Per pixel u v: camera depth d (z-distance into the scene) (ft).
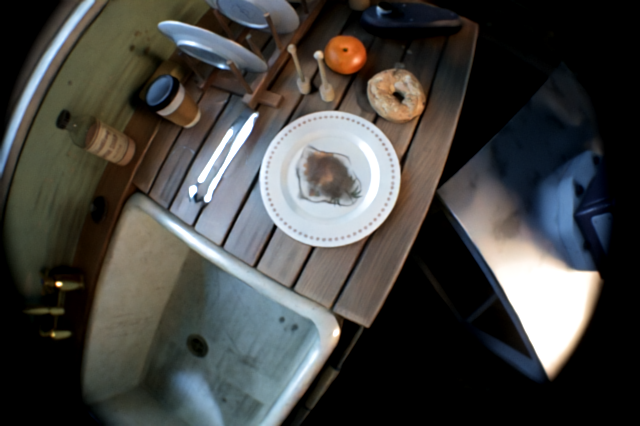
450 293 3.649
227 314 2.181
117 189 1.579
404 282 3.842
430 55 1.362
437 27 1.241
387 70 1.284
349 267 1.209
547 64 3.330
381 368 3.580
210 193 1.410
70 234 1.488
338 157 1.304
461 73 1.302
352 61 1.299
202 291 2.268
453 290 3.649
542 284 1.072
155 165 1.544
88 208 1.606
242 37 1.562
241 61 1.172
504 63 4.230
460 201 1.291
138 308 1.918
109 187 1.602
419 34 1.289
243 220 1.353
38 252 1.214
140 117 1.674
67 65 1.028
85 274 1.505
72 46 0.934
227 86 1.514
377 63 1.410
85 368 1.372
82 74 1.161
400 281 3.858
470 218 1.260
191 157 1.497
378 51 1.427
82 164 1.438
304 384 1.118
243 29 1.537
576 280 1.000
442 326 3.550
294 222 1.254
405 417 3.244
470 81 4.304
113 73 1.380
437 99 1.299
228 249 1.335
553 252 1.093
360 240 1.227
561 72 1.278
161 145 1.568
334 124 1.324
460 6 3.738
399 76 1.263
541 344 0.976
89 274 1.496
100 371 1.546
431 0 4.062
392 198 1.189
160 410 1.952
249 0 1.088
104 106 1.435
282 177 1.323
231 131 1.357
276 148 1.348
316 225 1.236
